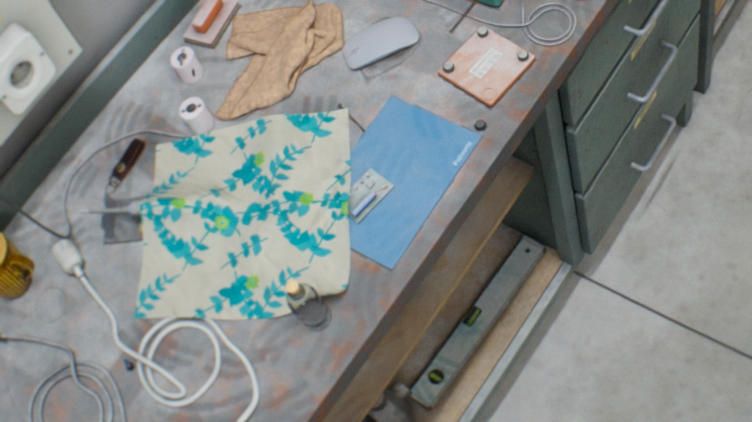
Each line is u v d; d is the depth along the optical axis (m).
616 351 1.942
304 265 1.188
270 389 1.093
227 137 1.320
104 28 1.376
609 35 1.499
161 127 1.353
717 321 1.952
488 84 1.316
